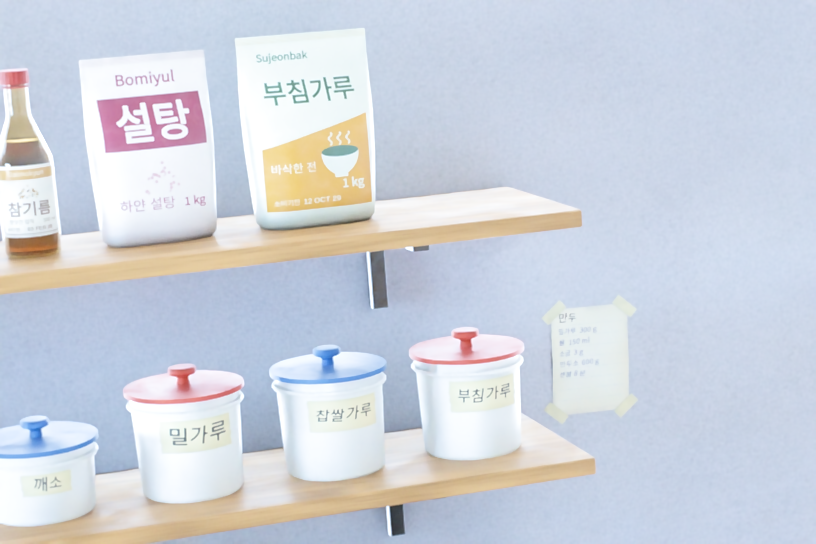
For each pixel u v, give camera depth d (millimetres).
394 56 2346
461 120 2385
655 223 2487
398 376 2417
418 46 2353
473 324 2435
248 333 2350
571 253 2459
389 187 2372
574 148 2436
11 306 2259
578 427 2503
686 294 2517
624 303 2491
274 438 2382
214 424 2164
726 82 2483
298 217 2178
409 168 2376
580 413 2500
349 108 2179
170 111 2130
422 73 2360
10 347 2266
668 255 2500
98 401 2309
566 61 2413
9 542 2075
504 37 2384
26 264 2067
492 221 2162
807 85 2519
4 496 2127
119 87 2122
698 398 2548
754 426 2580
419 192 2385
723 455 2573
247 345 2352
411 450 2329
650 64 2448
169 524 2109
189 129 2132
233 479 2198
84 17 2228
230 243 2116
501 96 2396
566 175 2439
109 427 2318
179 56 2144
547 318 2462
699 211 2503
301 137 2163
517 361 2284
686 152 2483
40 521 2125
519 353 2273
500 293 2439
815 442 2612
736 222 2521
